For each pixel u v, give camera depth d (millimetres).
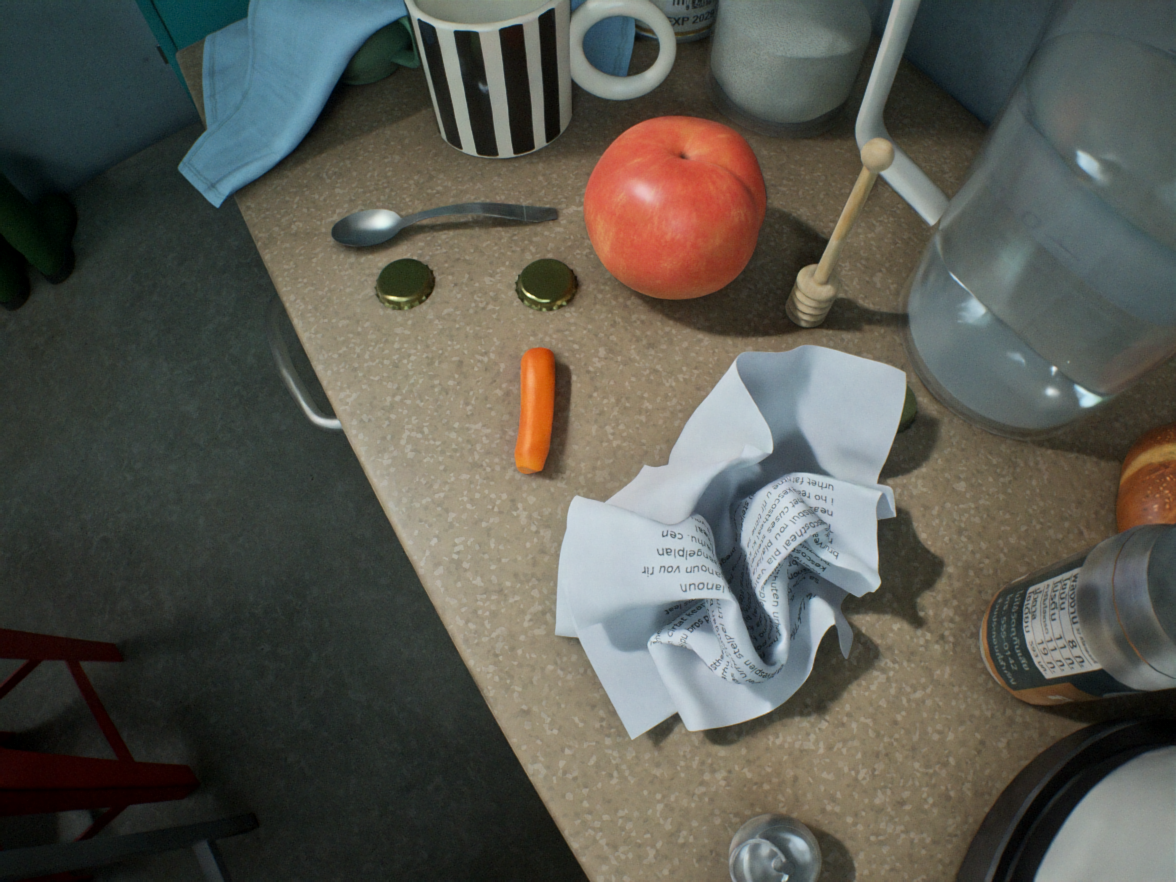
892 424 275
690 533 223
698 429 277
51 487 1227
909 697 257
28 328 1389
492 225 358
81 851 592
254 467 1231
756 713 249
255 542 1173
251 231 366
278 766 1019
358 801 997
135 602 1131
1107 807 192
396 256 352
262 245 360
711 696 250
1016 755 244
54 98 1358
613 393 316
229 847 966
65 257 1422
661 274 289
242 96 399
